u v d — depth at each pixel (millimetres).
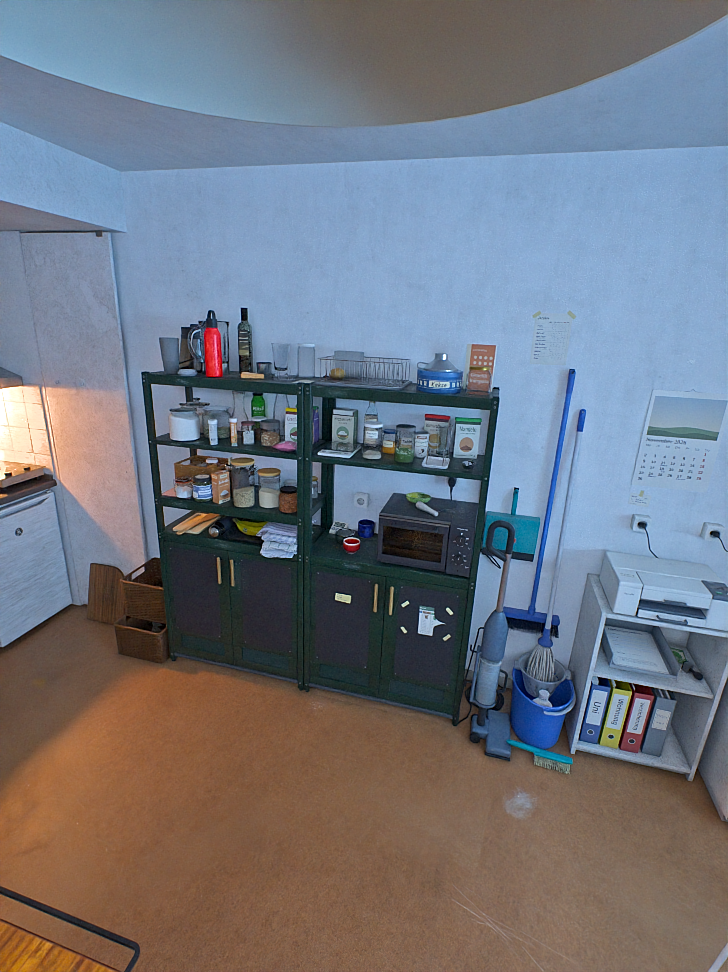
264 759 2172
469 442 2215
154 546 3028
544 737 2247
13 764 2101
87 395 2735
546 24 234
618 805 2024
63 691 2516
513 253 2043
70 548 3123
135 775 2073
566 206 1946
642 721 2153
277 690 2579
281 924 1581
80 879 1685
